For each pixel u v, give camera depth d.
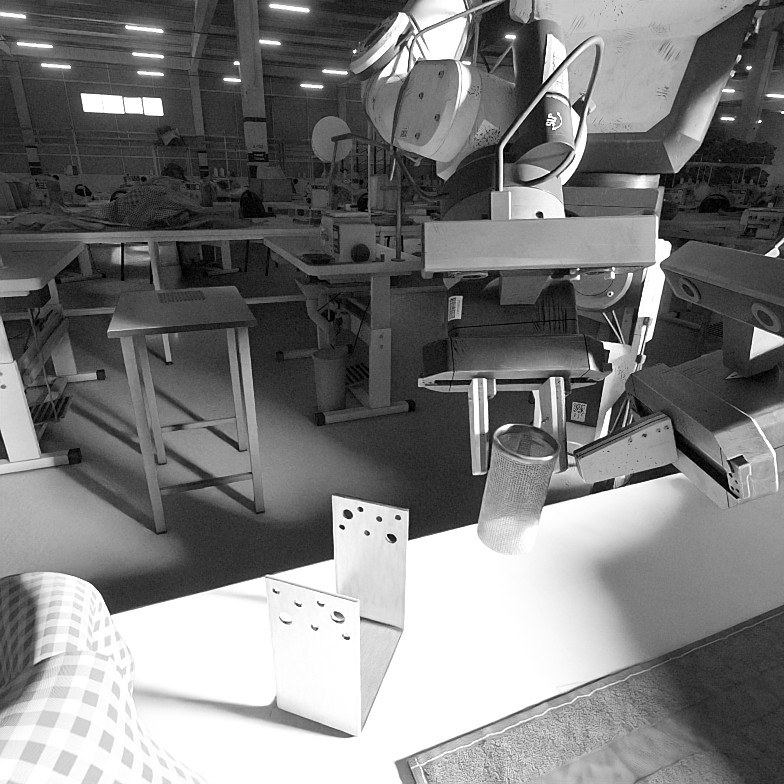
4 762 0.162
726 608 0.449
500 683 0.378
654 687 0.372
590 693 0.367
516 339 0.333
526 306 0.340
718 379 0.325
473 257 0.278
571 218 0.275
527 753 0.329
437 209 6.884
